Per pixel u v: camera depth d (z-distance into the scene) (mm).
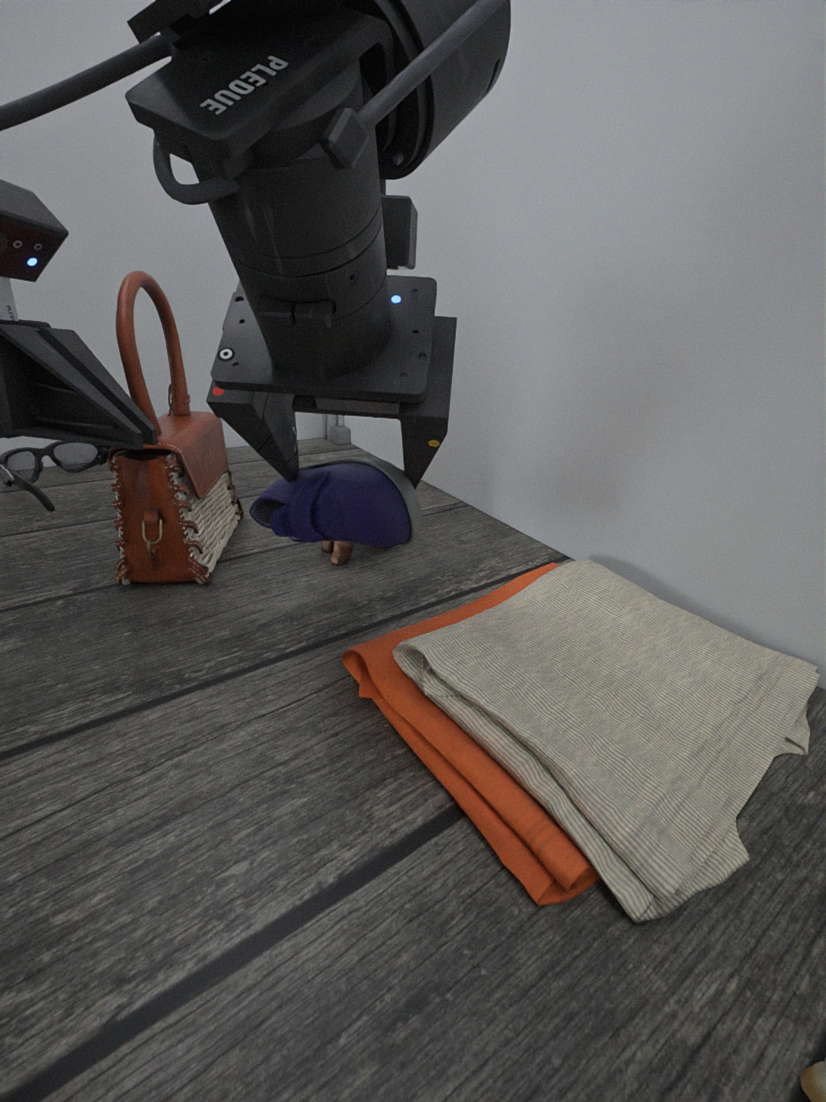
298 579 439
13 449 594
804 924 207
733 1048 170
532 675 297
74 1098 152
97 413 318
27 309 599
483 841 232
